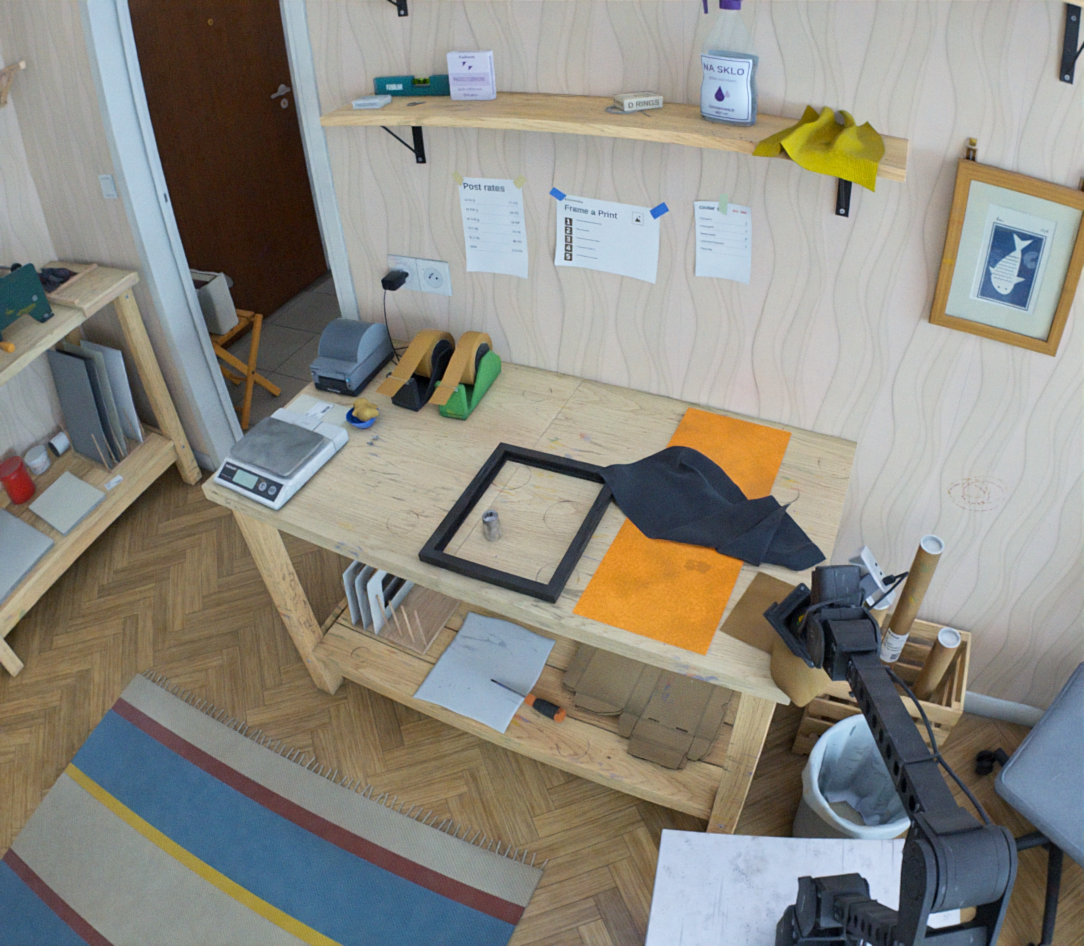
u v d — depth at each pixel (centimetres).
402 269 170.1
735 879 98.1
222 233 316.0
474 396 160.1
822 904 76.3
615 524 134.0
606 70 123.1
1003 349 121.2
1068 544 136.9
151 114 257.4
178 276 224.5
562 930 145.2
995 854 46.0
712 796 149.2
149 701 191.6
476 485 140.5
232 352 336.9
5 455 236.0
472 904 150.1
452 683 174.6
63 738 180.0
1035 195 99.0
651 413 157.4
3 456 235.1
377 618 182.6
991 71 94.1
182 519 251.3
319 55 143.5
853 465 151.4
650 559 127.0
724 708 164.9
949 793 55.9
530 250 154.0
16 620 196.8
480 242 157.4
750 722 120.4
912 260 120.2
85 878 146.4
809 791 136.7
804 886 81.8
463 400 155.3
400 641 183.6
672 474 141.3
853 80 106.0
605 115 115.8
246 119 307.1
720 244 135.1
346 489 144.4
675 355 154.7
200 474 267.7
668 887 98.2
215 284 261.0
